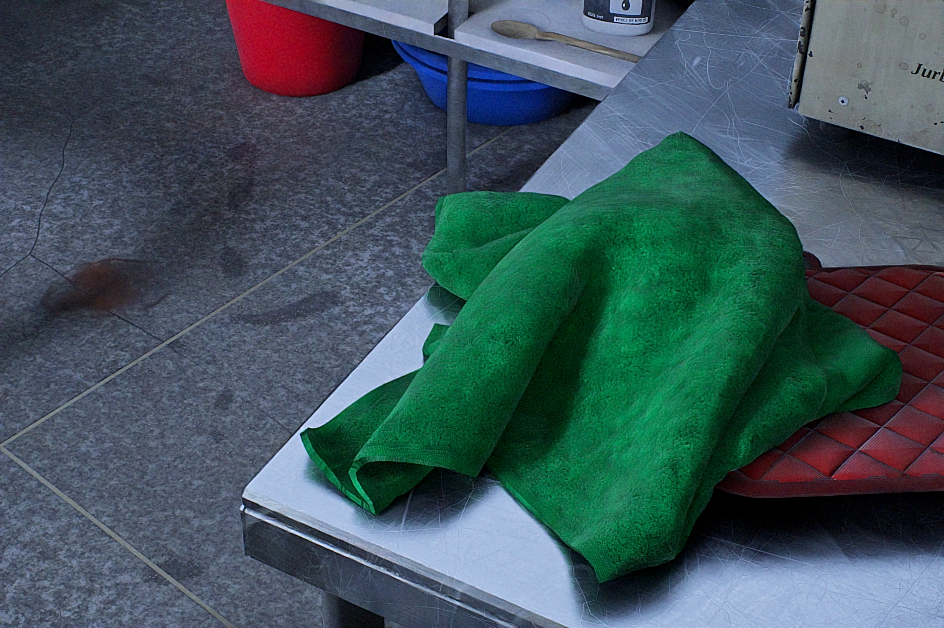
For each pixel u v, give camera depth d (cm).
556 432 76.8
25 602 185.9
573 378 77.8
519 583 70.4
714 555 71.8
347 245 239.7
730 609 69.4
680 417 71.7
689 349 74.8
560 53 220.1
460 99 235.3
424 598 72.0
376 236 241.5
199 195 249.2
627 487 71.4
